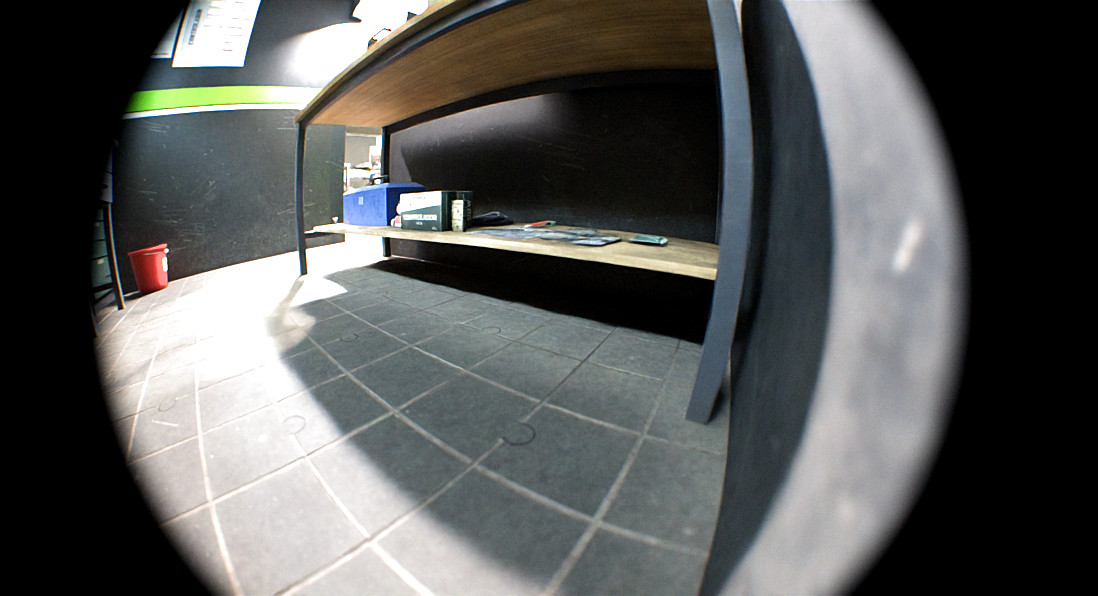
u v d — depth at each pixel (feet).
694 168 2.726
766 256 1.214
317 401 1.378
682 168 2.795
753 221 1.725
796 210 0.733
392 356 1.979
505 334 2.426
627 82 2.694
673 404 1.521
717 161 2.575
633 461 1.147
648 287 3.276
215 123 3.713
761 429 0.724
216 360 1.480
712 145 2.559
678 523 0.799
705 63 2.090
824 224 0.492
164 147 2.720
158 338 1.471
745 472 0.714
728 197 1.087
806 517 0.260
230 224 4.764
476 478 1.064
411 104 3.850
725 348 1.213
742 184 1.040
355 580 0.529
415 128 4.736
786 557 0.247
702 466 1.054
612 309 3.032
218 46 2.929
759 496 0.510
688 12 1.377
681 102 2.604
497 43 2.224
